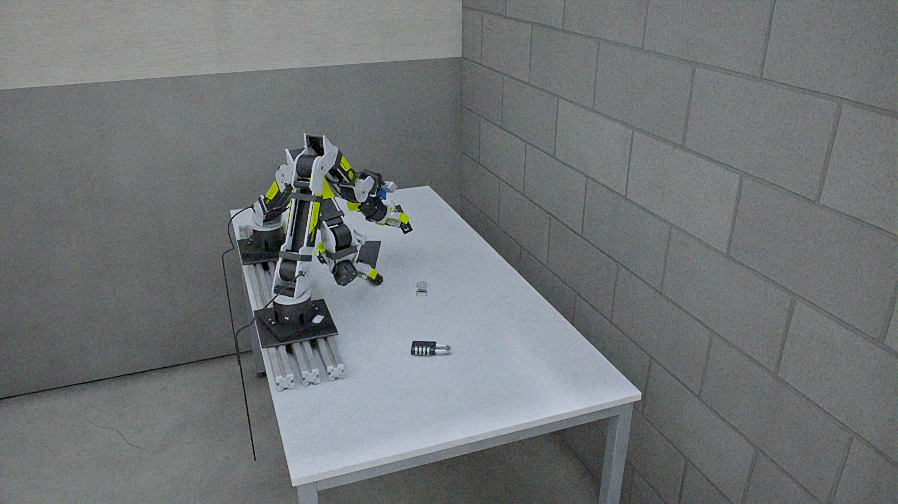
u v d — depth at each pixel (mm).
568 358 1681
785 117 1355
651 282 1857
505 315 1869
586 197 2101
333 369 1587
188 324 2876
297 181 1691
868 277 1236
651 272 1850
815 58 1269
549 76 2197
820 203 1309
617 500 1696
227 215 2753
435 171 3008
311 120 2723
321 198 1715
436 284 2033
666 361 1848
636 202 1865
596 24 1910
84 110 2416
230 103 2586
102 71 2388
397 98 2814
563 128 2166
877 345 1239
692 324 1723
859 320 1267
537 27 2219
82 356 2766
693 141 1617
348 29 2634
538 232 2437
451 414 1488
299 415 1484
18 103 2332
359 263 1923
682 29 1591
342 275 1766
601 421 2224
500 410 1500
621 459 1638
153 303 2786
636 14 1740
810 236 1343
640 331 1941
